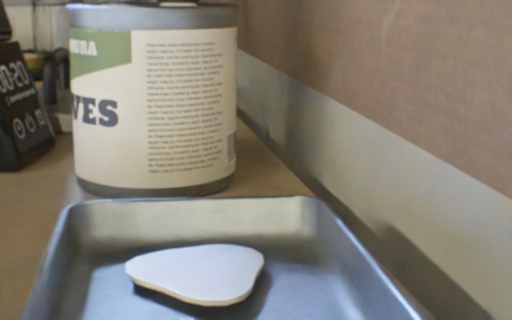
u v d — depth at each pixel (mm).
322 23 391
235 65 353
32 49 1099
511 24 202
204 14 323
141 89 321
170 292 220
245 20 610
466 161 234
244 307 221
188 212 270
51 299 203
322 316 216
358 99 338
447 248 263
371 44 317
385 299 196
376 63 312
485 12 217
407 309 179
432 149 260
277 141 534
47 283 197
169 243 270
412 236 295
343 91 360
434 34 253
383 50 303
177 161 332
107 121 328
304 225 277
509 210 220
